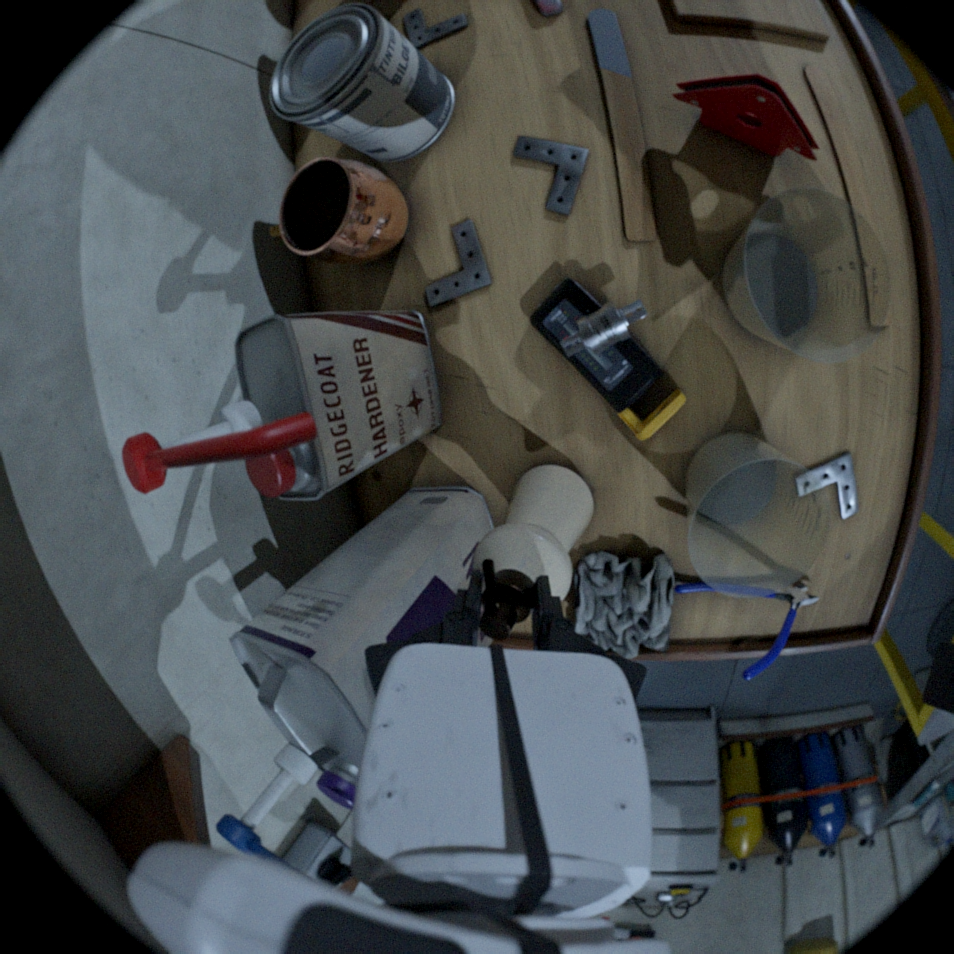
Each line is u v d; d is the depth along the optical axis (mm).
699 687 1478
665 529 338
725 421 289
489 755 100
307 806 299
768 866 926
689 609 357
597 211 264
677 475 318
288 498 240
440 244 312
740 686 1411
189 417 249
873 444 245
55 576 136
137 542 202
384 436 283
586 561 360
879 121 137
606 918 928
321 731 214
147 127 153
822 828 811
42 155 78
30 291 110
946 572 908
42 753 87
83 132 101
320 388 220
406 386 311
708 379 283
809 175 192
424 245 316
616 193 254
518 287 307
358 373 254
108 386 181
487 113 254
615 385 291
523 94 239
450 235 307
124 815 113
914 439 226
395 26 230
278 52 246
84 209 131
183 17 118
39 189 89
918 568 966
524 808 75
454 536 323
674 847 900
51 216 107
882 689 1159
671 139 222
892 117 122
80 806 92
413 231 314
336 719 195
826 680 1257
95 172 127
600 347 263
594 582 352
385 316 288
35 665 107
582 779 93
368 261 304
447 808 81
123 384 192
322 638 193
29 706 92
